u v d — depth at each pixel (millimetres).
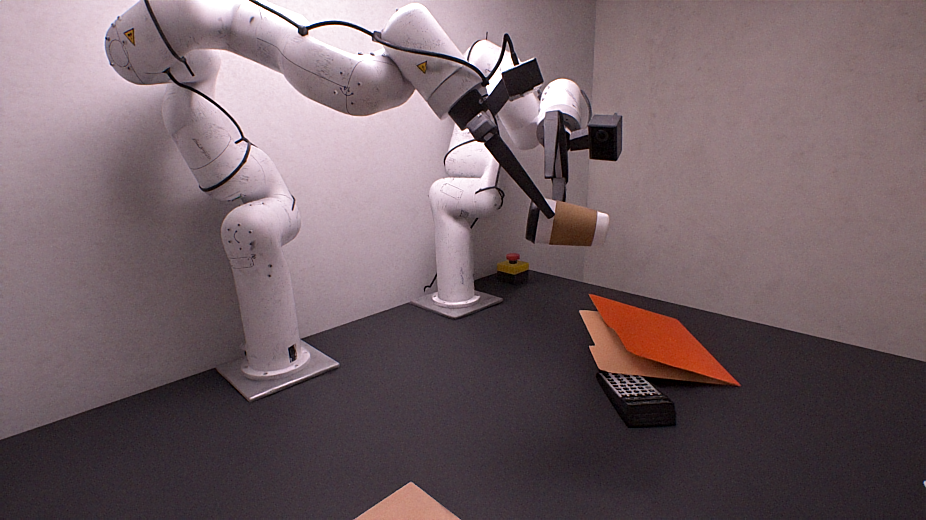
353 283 1183
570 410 763
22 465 675
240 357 961
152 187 853
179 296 917
